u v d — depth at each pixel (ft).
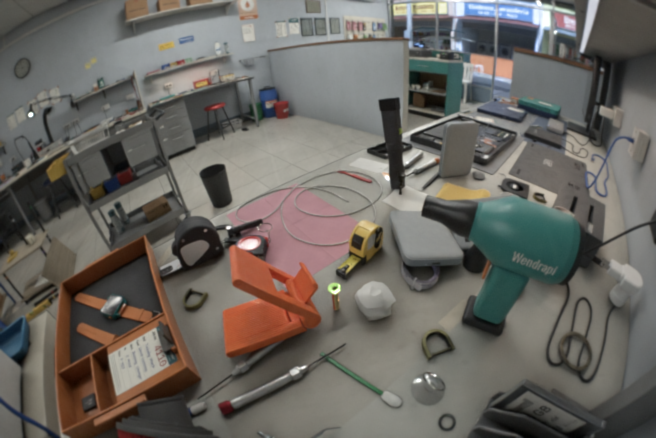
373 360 0.815
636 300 0.653
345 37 15.652
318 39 14.558
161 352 0.754
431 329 0.884
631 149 1.079
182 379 0.705
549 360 0.654
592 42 1.494
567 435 0.357
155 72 9.169
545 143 2.334
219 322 0.978
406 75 7.950
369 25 16.433
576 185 1.587
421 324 0.908
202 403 0.674
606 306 0.740
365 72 8.979
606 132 2.495
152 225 5.274
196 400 0.701
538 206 0.581
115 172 10.250
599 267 0.926
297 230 1.435
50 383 0.641
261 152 9.521
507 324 0.834
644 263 0.695
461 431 0.562
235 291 1.112
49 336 0.851
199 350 0.868
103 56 7.584
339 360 0.828
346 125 11.155
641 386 0.245
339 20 14.771
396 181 1.646
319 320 0.872
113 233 5.324
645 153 0.953
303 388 0.751
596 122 3.024
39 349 0.726
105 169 8.034
